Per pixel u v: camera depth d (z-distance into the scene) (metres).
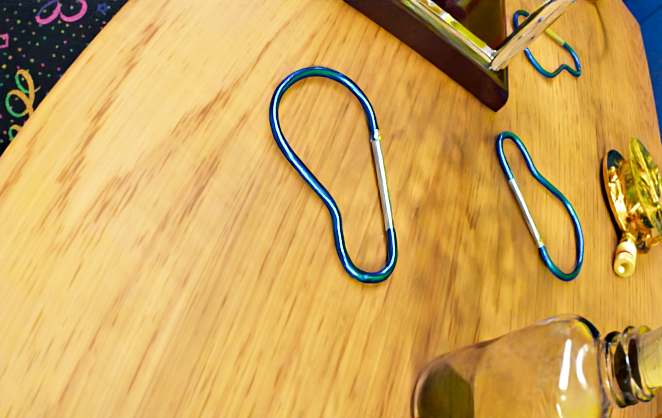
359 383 0.170
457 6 0.258
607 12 0.475
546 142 0.292
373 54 0.236
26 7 1.017
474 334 0.206
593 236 0.286
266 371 0.155
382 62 0.237
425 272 0.204
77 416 0.120
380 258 0.194
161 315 0.144
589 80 0.368
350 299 0.181
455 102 0.256
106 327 0.134
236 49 0.195
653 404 0.267
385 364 0.178
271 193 0.180
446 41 0.241
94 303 0.134
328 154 0.200
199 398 0.141
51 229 0.134
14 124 0.921
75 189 0.143
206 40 0.189
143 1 0.180
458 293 0.209
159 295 0.146
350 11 0.239
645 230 0.304
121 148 0.156
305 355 0.164
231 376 0.149
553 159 0.290
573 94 0.340
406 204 0.212
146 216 0.153
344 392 0.166
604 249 0.289
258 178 0.179
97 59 0.161
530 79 0.310
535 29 0.223
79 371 0.125
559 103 0.321
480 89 0.259
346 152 0.205
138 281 0.144
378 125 0.220
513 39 0.234
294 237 0.178
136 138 0.160
